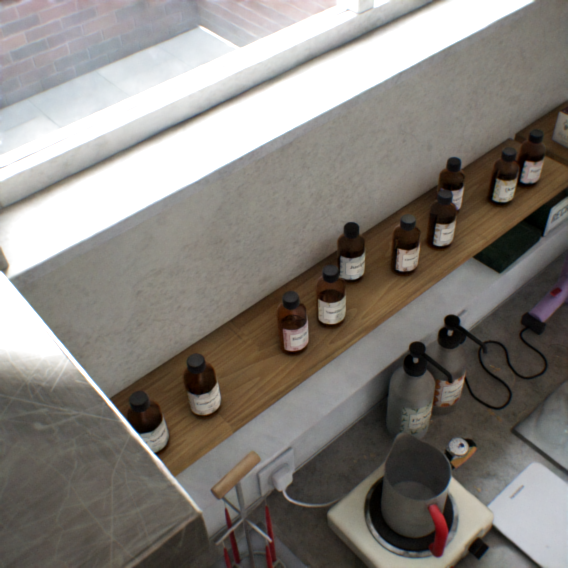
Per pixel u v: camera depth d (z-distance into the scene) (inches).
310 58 45.62
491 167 57.71
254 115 41.57
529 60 55.90
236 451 53.18
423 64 45.56
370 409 60.40
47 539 15.35
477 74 51.95
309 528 53.75
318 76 44.30
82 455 16.31
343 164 46.89
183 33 184.37
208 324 46.33
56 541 15.40
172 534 16.18
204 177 37.92
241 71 42.34
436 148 53.61
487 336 65.83
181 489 16.91
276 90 43.36
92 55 170.53
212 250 42.71
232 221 42.53
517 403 60.67
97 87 167.54
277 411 55.47
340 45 46.88
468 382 62.36
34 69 162.74
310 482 56.37
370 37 47.46
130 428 18.14
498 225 52.89
